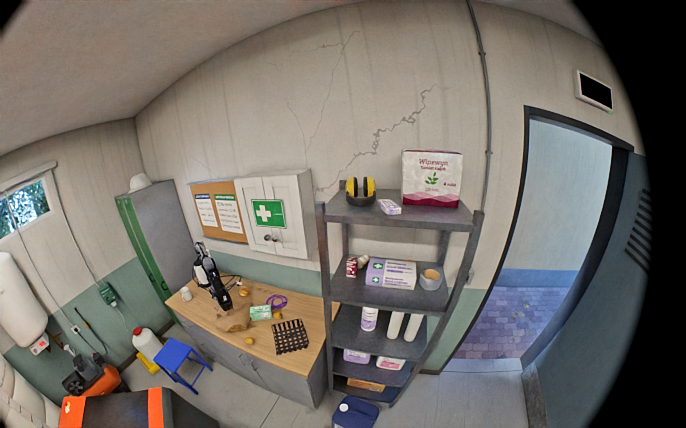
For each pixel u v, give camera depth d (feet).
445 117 2.128
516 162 1.793
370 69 2.291
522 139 1.609
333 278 3.118
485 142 1.965
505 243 2.290
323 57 2.467
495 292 5.992
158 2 1.099
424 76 2.003
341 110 2.763
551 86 0.935
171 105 4.188
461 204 2.022
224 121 3.731
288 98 3.011
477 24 1.185
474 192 2.327
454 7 1.211
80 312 3.790
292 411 4.087
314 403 3.751
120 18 1.018
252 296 4.808
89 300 4.168
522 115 1.466
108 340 4.541
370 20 1.891
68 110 2.272
